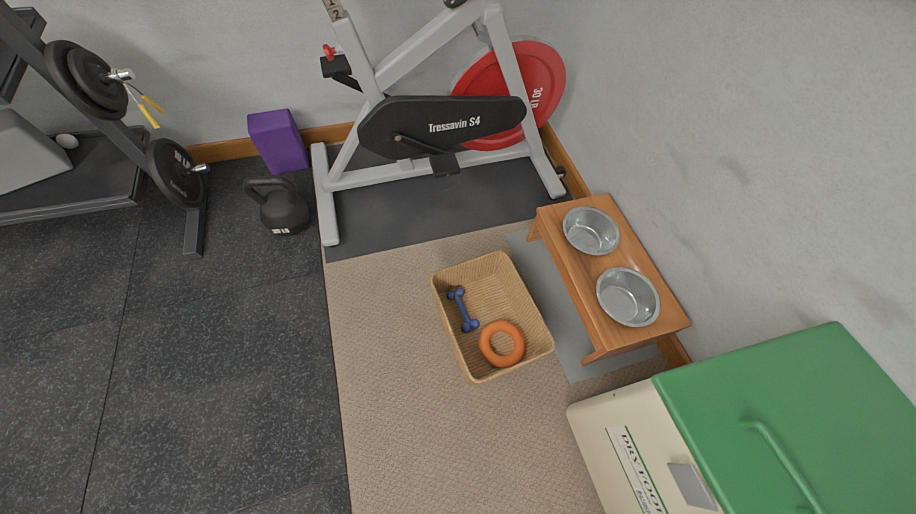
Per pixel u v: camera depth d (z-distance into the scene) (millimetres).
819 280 691
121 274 1167
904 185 562
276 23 1092
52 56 775
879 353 634
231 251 1228
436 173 1135
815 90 638
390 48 1253
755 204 770
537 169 1434
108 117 868
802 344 618
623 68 1048
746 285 827
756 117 733
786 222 721
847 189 624
